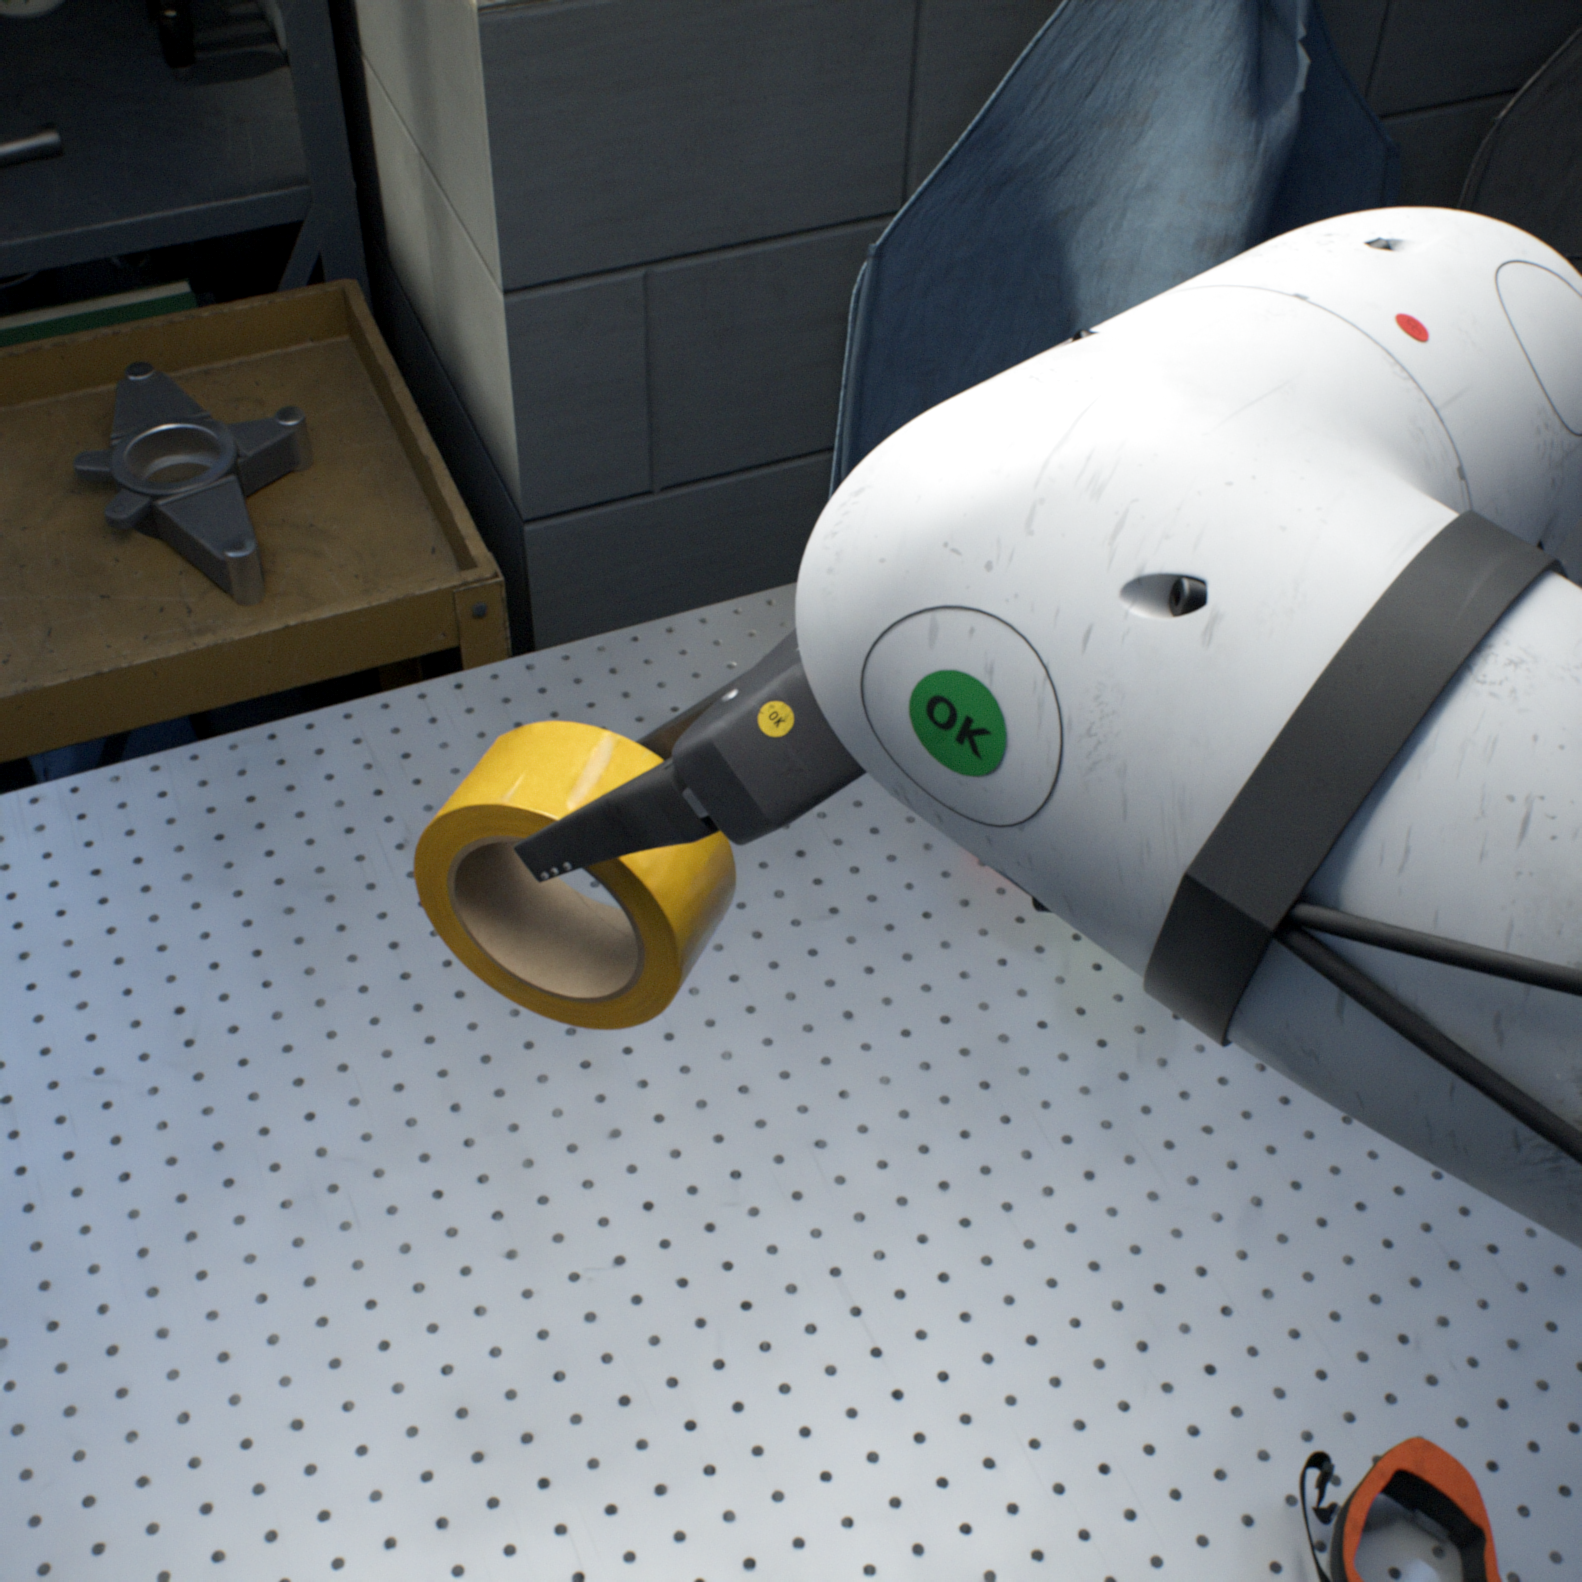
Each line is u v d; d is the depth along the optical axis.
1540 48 1.606
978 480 0.348
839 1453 0.966
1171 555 0.336
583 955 0.772
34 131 1.701
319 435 1.620
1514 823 0.313
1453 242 0.442
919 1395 0.988
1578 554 1.459
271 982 1.155
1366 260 0.424
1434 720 0.319
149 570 1.499
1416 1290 1.036
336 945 1.174
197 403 1.577
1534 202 1.697
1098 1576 0.927
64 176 1.699
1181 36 1.377
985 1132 1.097
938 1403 0.985
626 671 1.344
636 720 1.317
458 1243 1.040
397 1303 1.015
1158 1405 0.988
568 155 1.324
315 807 1.250
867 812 1.260
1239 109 1.388
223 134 1.755
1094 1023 1.150
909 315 1.508
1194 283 0.421
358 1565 0.921
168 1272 1.023
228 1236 1.038
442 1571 0.920
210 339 1.666
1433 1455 0.929
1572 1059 0.312
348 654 1.427
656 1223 1.051
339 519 1.546
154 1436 0.961
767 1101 1.107
